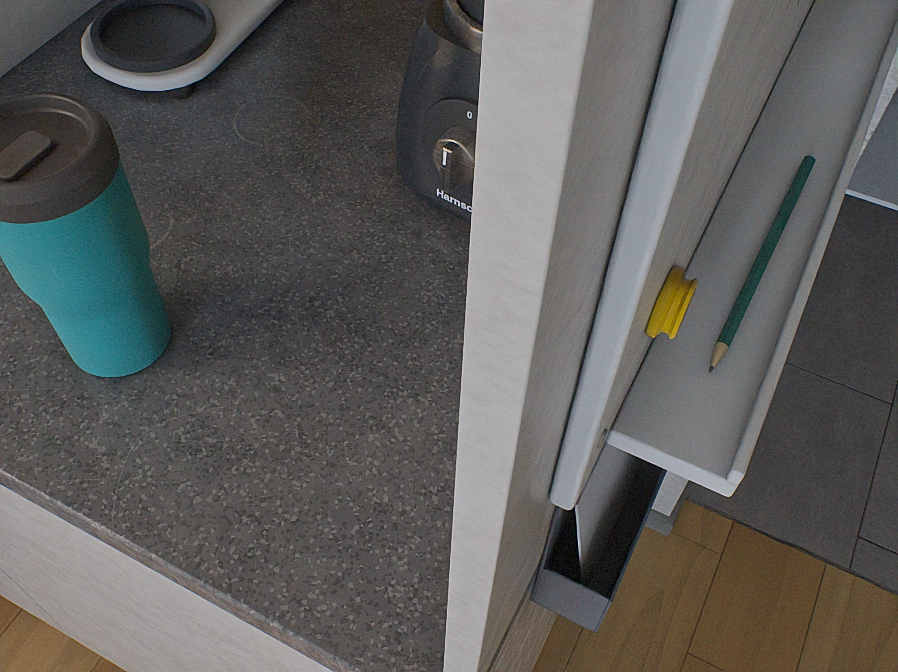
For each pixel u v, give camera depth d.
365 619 0.487
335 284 0.627
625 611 1.417
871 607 1.430
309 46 0.786
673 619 1.411
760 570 1.463
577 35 0.137
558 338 0.233
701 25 0.190
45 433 0.551
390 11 0.820
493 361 0.216
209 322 0.605
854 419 1.639
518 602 0.487
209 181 0.684
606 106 0.171
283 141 0.713
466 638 0.389
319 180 0.688
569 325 0.242
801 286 0.437
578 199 0.182
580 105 0.150
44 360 0.583
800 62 0.559
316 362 0.587
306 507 0.526
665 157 0.221
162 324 0.577
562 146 0.155
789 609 1.425
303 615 0.488
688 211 0.307
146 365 0.579
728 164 0.430
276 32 0.797
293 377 0.580
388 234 0.656
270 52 0.780
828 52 0.566
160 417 0.560
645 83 0.200
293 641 0.488
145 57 0.740
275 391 0.573
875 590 1.447
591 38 0.139
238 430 0.556
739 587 1.445
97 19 0.753
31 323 0.601
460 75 0.572
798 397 1.665
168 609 0.697
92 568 0.726
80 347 0.548
